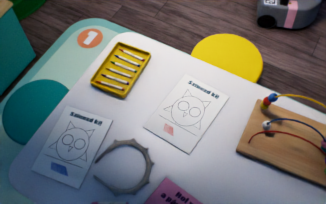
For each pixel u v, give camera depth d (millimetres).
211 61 1398
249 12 1932
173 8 1976
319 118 1001
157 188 913
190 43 1842
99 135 1010
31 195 934
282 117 990
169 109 1040
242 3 1970
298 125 974
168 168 954
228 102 1045
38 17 2009
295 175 914
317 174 899
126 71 1118
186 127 1008
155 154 976
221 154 965
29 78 1788
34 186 947
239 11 1940
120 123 1031
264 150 944
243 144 956
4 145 1602
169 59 1137
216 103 1041
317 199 884
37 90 1376
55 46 1885
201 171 944
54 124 1041
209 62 1396
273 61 1756
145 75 1111
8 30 1587
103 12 1993
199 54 1419
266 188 909
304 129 967
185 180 934
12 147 1595
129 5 2009
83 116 1045
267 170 933
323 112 1596
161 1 2010
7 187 1498
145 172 940
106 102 1069
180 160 963
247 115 1020
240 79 1084
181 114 1030
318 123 973
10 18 1567
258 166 941
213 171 942
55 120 1048
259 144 953
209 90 1065
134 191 913
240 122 1010
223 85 1076
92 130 1020
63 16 1998
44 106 1337
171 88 1081
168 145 987
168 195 902
